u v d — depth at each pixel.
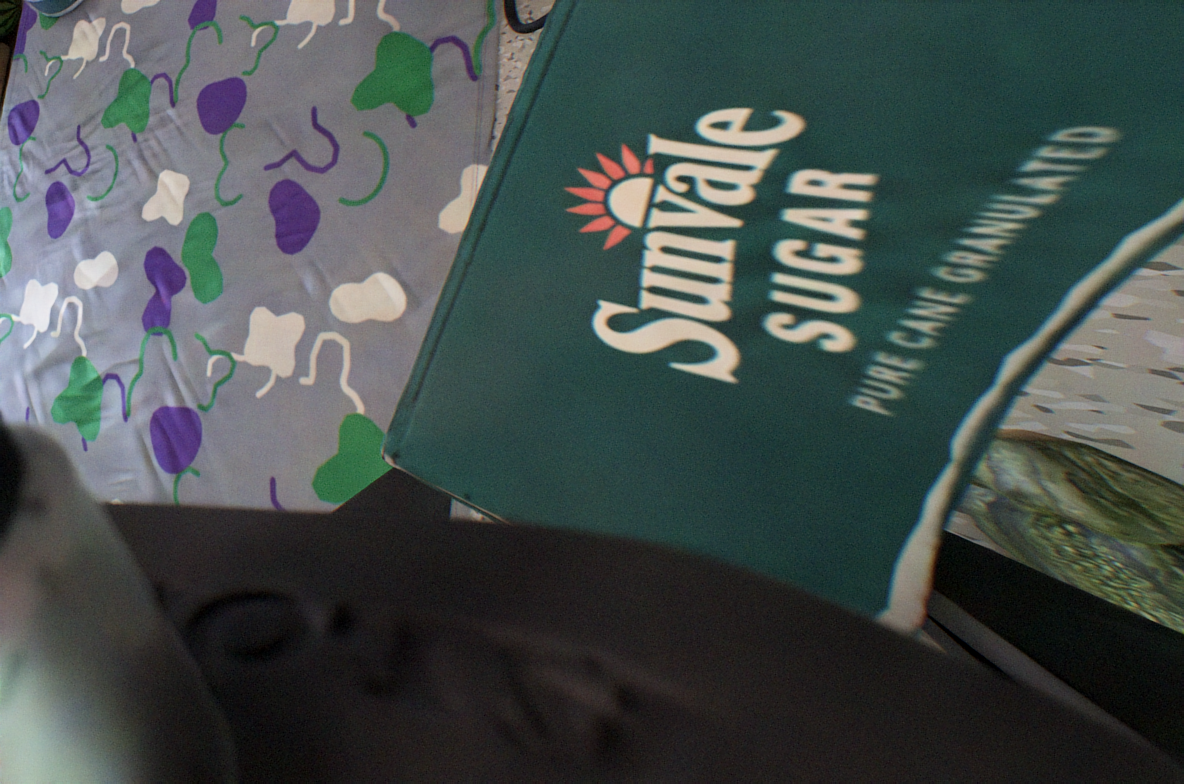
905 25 0.089
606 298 0.093
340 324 0.485
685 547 0.086
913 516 0.082
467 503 0.097
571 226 0.096
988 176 0.084
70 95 0.706
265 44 0.579
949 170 0.085
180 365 0.552
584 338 0.093
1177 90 0.084
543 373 0.094
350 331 0.480
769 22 0.093
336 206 0.508
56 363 0.629
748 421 0.085
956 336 0.083
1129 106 0.084
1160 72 0.084
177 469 0.532
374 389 0.461
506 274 0.099
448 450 0.098
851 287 0.085
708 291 0.088
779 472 0.084
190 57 0.624
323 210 0.513
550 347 0.094
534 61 0.104
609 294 0.092
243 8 0.602
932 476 0.082
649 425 0.088
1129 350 0.341
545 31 0.105
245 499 0.495
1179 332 0.339
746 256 0.088
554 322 0.095
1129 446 0.337
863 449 0.083
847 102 0.088
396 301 0.467
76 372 0.613
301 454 0.479
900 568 0.082
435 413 0.100
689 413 0.087
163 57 0.643
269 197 0.542
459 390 0.099
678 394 0.088
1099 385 0.340
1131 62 0.085
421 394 0.101
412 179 0.480
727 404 0.086
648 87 0.096
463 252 0.103
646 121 0.095
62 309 0.640
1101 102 0.084
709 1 0.096
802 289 0.086
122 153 0.644
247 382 0.515
